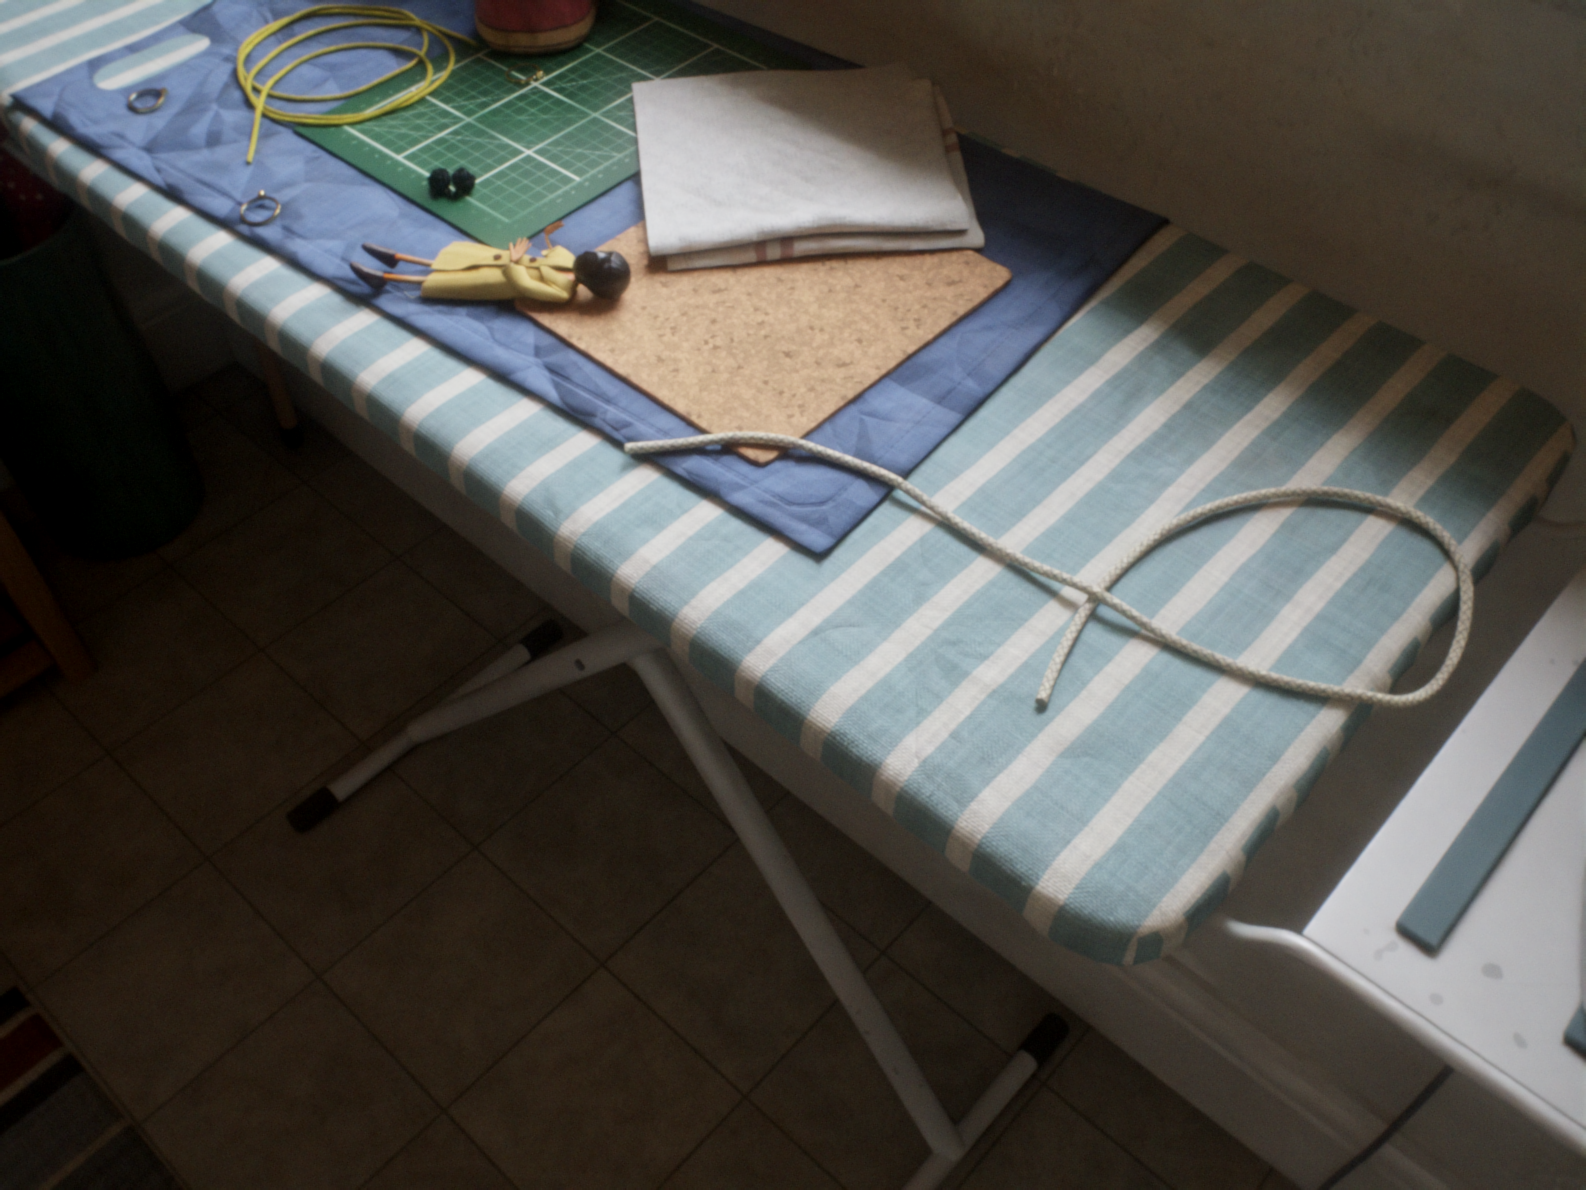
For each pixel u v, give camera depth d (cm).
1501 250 69.1
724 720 159.6
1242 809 52.0
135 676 169.3
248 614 175.3
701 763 116.4
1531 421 65.3
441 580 178.8
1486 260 69.9
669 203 74.2
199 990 143.5
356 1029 140.7
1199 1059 129.6
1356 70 69.0
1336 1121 120.0
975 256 72.5
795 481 62.5
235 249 74.1
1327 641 56.9
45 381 159.1
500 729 164.0
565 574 167.2
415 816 156.5
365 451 190.5
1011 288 71.3
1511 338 71.3
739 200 74.2
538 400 66.4
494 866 152.4
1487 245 69.5
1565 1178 106.6
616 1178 131.3
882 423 64.9
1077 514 61.5
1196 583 59.0
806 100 81.2
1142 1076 137.2
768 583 59.0
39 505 174.6
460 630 173.5
